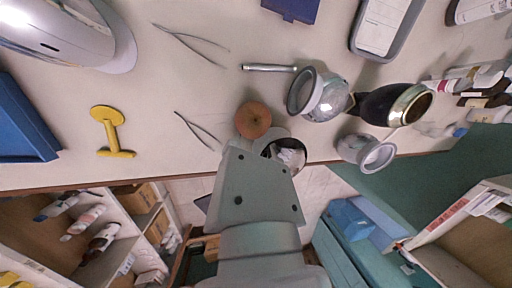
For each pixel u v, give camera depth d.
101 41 0.131
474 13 0.234
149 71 0.194
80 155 0.226
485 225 0.473
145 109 0.216
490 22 0.294
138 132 0.230
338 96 0.188
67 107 0.191
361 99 0.271
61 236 0.679
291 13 0.191
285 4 0.184
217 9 0.180
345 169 1.091
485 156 0.470
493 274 0.462
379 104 0.220
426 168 0.619
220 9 0.180
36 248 0.594
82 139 0.215
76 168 0.234
